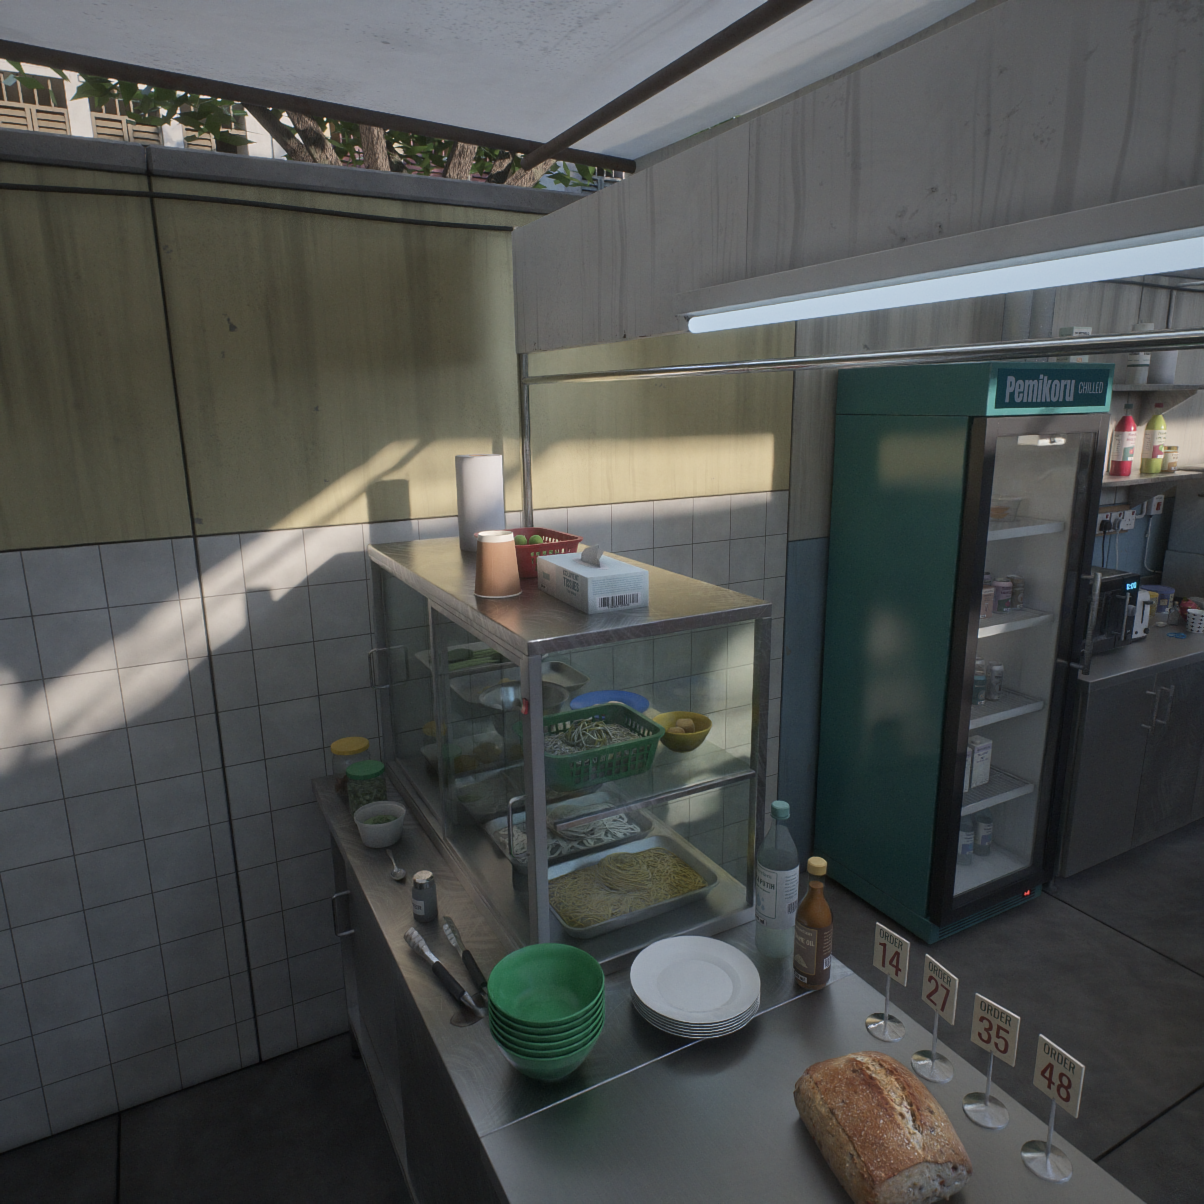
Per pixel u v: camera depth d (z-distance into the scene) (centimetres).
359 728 231.0
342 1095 225.1
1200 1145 206.8
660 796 141.9
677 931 150.2
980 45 95.3
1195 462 403.1
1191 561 383.7
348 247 205.4
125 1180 201.2
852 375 278.2
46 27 158.1
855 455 281.4
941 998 119.4
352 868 178.0
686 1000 132.7
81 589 192.9
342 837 190.2
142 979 216.7
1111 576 310.2
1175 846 343.0
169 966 219.3
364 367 212.8
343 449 214.3
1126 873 324.2
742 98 180.0
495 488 195.7
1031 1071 230.0
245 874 224.1
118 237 183.0
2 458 181.0
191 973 222.4
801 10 140.0
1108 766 301.8
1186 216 74.3
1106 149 84.7
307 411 208.4
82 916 206.9
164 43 162.4
